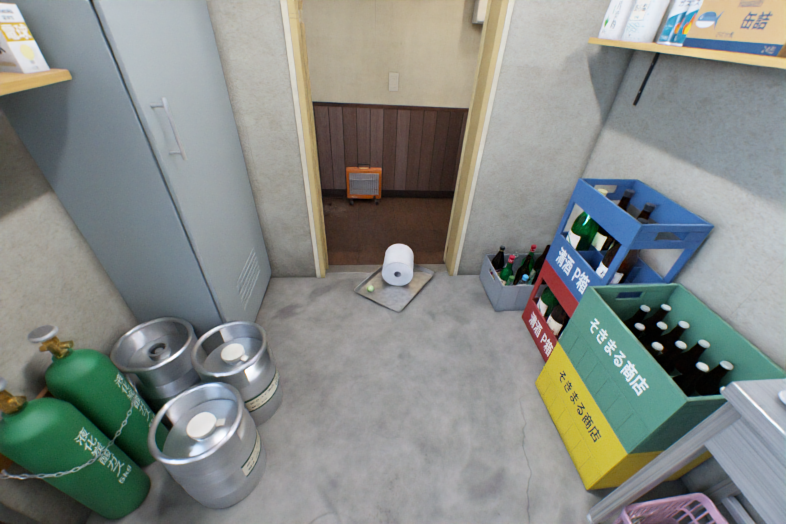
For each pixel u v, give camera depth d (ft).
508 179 5.831
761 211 3.249
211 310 4.255
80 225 3.365
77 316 3.366
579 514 3.753
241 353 3.897
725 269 3.580
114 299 3.864
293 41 4.290
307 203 5.733
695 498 3.435
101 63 2.553
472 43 7.720
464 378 5.090
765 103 3.206
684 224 3.554
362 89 8.106
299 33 4.355
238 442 3.209
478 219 6.295
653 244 3.661
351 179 9.068
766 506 2.005
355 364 5.176
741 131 3.413
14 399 2.397
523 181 5.883
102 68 2.573
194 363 3.621
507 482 3.971
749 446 2.090
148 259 3.691
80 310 3.402
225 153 4.430
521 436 4.425
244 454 3.348
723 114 3.581
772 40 2.469
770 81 3.165
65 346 2.803
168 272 3.825
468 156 5.676
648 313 4.217
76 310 3.355
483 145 5.382
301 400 4.648
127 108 2.758
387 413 4.570
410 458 4.122
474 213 6.204
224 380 3.607
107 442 3.109
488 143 5.395
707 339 3.622
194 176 3.614
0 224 2.665
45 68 2.402
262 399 4.096
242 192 5.030
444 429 4.439
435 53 7.776
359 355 5.316
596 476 3.755
